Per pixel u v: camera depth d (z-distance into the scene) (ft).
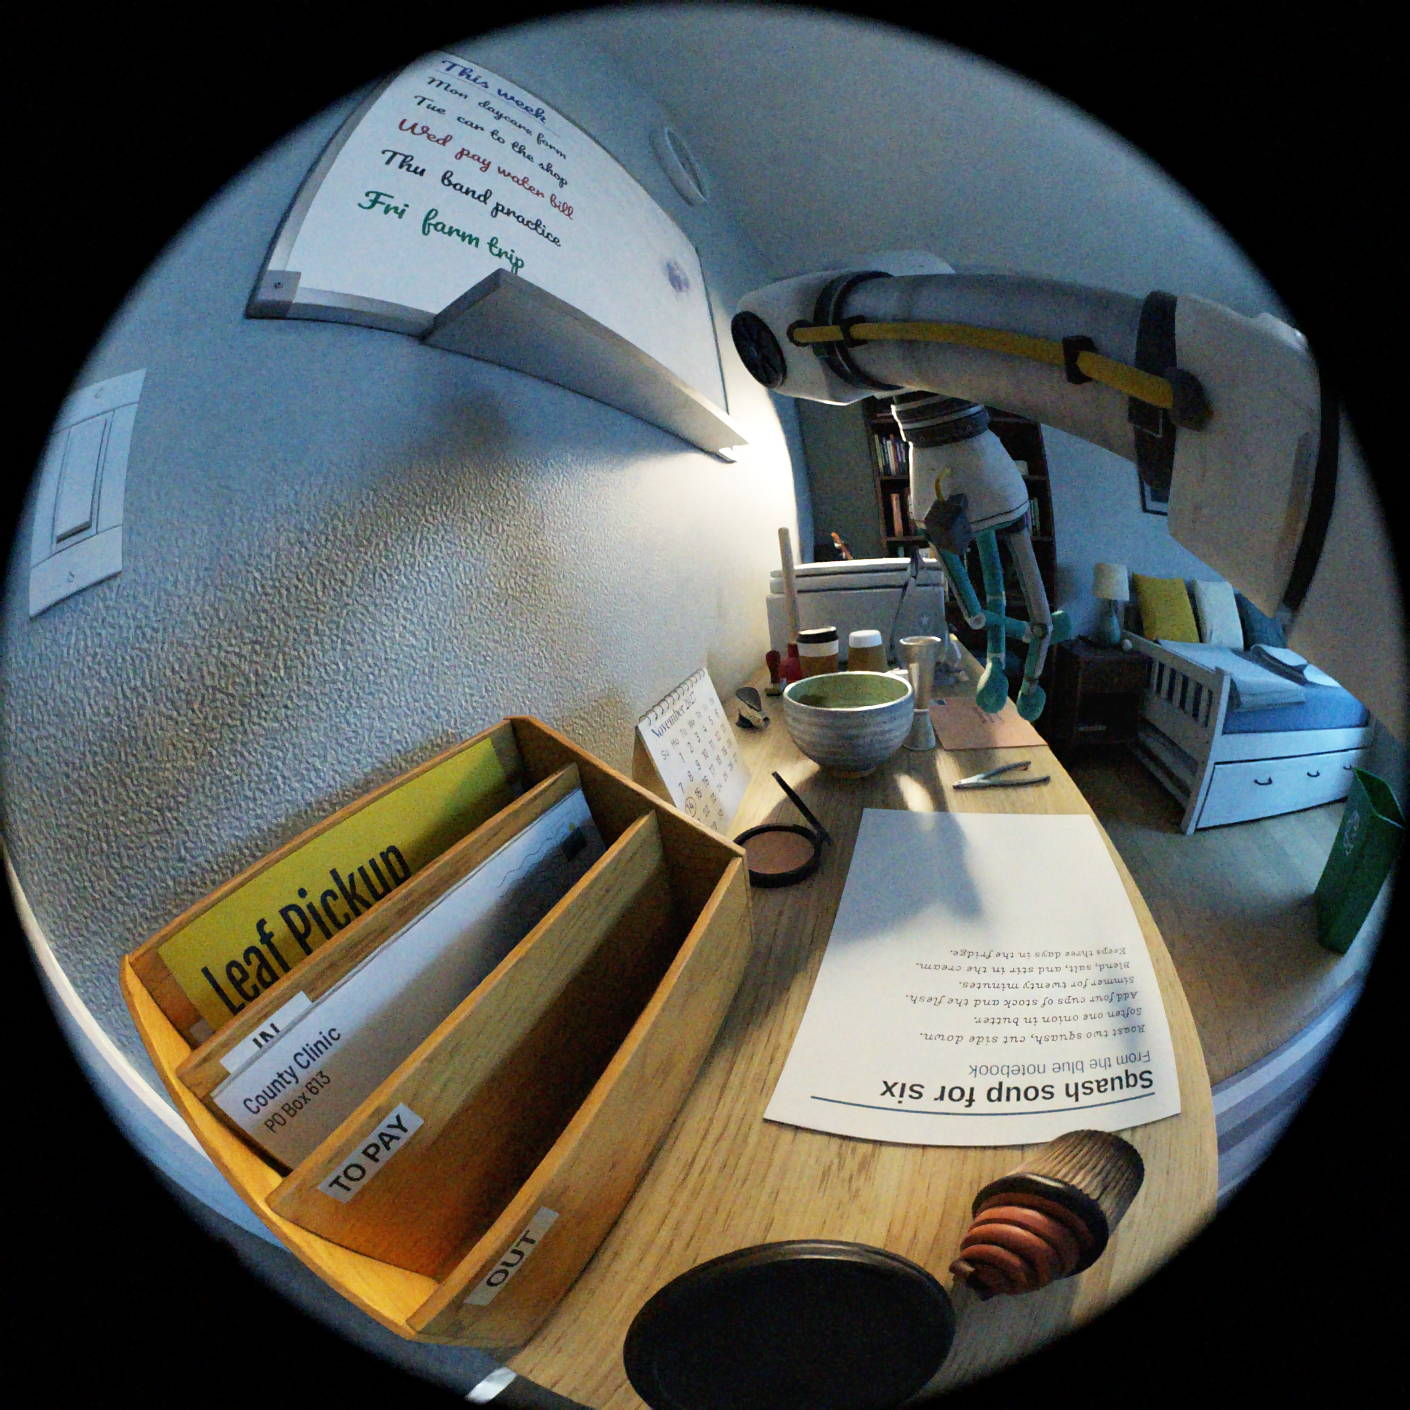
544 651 1.204
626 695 1.612
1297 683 2.049
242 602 0.442
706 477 2.354
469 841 0.568
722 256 2.836
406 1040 0.380
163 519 0.255
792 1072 0.540
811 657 2.114
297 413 0.449
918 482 0.770
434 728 0.863
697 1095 0.525
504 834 0.631
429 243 0.509
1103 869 0.729
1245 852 2.343
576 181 0.868
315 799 0.589
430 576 0.834
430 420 0.755
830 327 0.396
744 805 1.375
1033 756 1.307
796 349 0.499
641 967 0.706
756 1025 0.644
